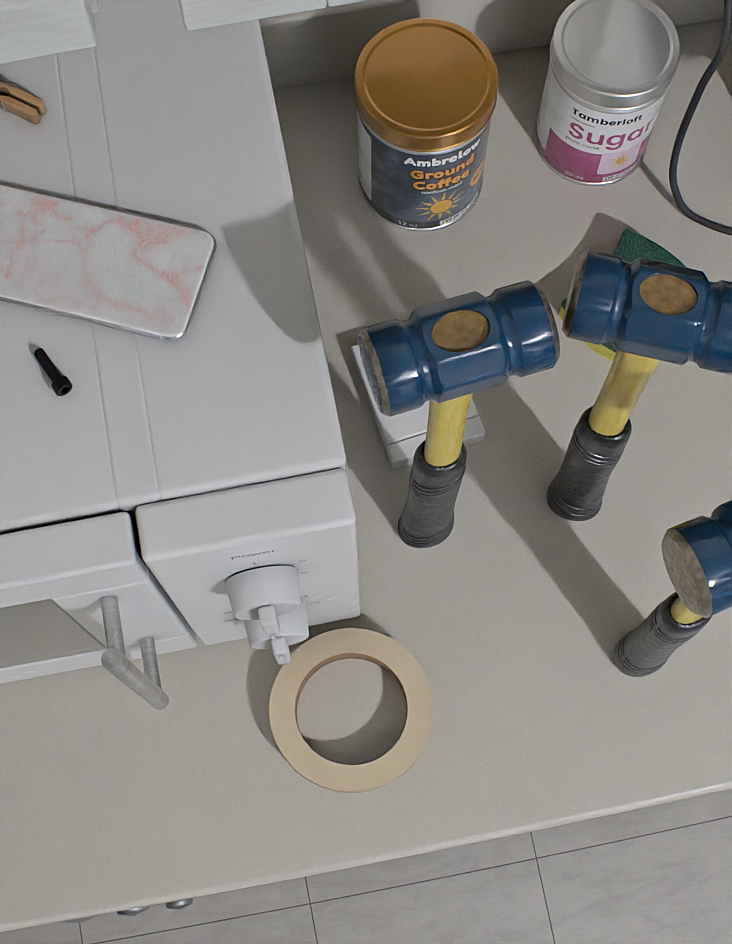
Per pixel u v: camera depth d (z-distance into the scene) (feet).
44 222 2.387
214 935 5.711
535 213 3.397
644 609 3.096
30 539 2.247
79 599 2.397
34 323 2.356
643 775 2.985
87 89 2.496
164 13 2.546
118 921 5.729
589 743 3.007
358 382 3.265
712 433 3.222
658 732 3.013
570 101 3.121
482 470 3.198
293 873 2.929
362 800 2.974
